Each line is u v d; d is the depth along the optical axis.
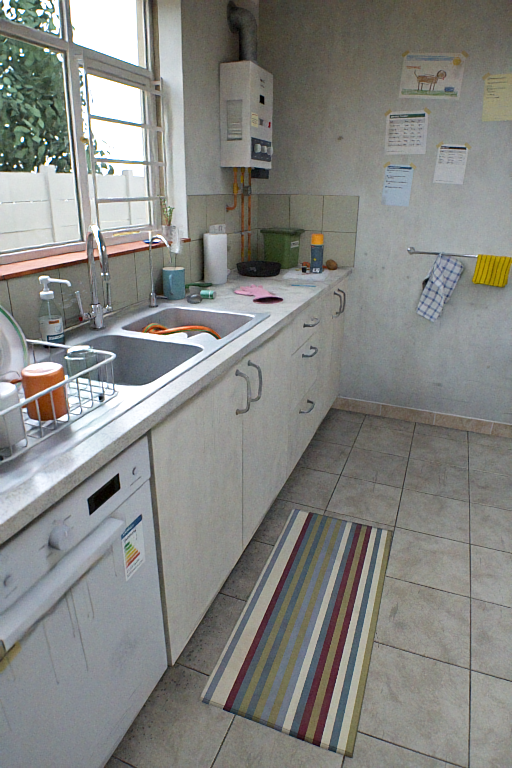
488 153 2.330
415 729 1.233
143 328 1.689
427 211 2.529
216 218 2.386
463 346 2.695
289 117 2.624
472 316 2.623
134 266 1.820
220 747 1.193
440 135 2.383
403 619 1.575
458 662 1.420
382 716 1.268
